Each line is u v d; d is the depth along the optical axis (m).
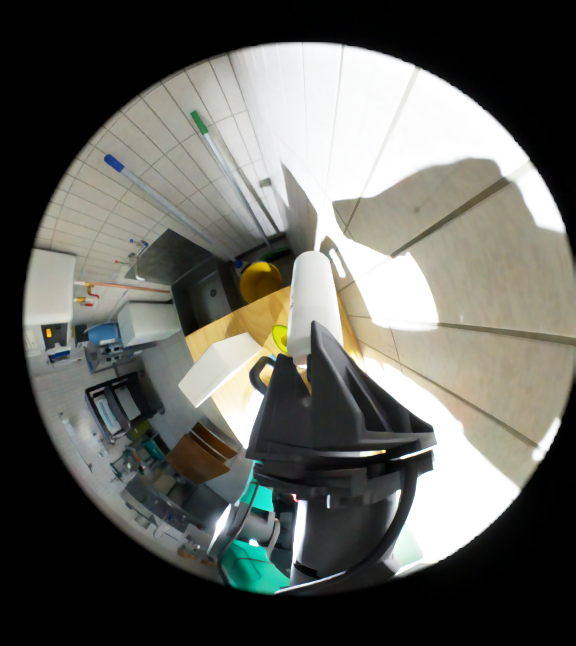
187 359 1.415
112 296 0.609
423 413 0.145
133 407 1.317
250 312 0.469
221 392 0.487
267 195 0.709
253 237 1.099
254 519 0.102
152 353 1.441
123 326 0.796
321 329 0.100
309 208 0.290
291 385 0.114
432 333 0.106
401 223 0.090
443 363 0.097
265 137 0.238
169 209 0.386
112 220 0.239
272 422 0.086
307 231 0.423
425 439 0.051
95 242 0.225
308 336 0.109
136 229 0.397
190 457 1.020
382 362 0.262
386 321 0.193
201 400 0.280
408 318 0.138
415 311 0.122
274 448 0.076
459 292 0.065
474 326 0.059
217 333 0.477
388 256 0.131
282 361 0.124
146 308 0.982
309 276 0.147
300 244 0.685
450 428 0.086
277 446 0.078
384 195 0.088
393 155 0.052
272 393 0.100
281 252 1.230
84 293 0.328
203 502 1.149
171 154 0.205
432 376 0.117
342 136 0.073
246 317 0.470
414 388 0.161
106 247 0.310
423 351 0.126
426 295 0.100
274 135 0.185
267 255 1.213
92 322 0.560
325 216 0.233
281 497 1.493
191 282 1.245
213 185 0.475
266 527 0.091
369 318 0.256
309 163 0.161
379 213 0.108
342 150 0.089
